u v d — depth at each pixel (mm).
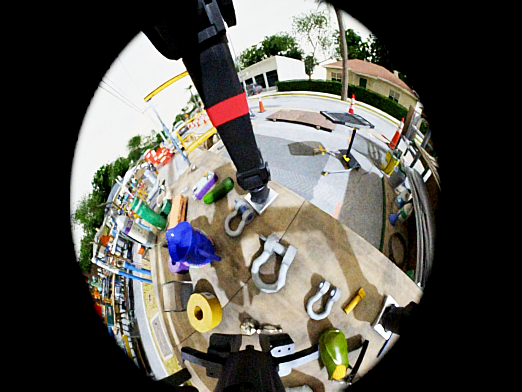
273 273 216
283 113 3003
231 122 113
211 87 72
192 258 189
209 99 82
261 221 299
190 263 189
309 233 240
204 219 365
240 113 105
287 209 295
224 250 280
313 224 249
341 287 144
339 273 163
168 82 1408
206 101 83
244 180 215
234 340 74
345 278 151
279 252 213
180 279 253
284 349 52
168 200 479
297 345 104
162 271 281
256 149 158
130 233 244
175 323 161
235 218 329
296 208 288
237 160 168
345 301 122
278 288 180
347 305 112
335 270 171
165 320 162
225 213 352
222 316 177
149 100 1272
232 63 57
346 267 162
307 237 237
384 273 98
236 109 99
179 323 163
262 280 213
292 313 153
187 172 663
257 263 219
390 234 496
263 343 78
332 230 222
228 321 168
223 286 223
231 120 111
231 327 158
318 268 189
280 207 306
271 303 178
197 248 197
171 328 147
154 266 303
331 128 1820
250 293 202
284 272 191
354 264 156
